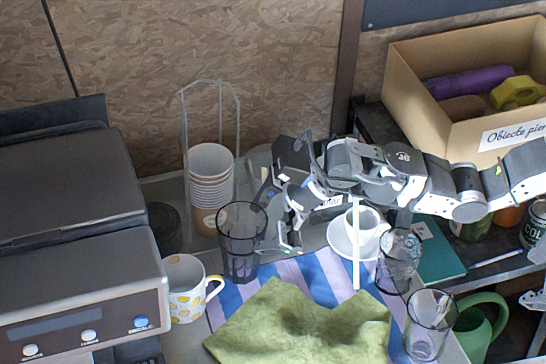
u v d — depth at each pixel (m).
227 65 1.574
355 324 1.392
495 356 2.281
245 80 1.612
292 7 1.534
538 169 1.298
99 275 1.034
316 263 1.495
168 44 1.498
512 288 2.479
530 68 1.807
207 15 1.484
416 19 1.635
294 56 1.613
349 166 1.265
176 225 1.464
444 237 1.939
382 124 1.690
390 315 1.402
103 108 1.326
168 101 1.585
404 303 1.440
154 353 1.301
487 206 1.361
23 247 1.058
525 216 2.012
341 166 1.275
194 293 1.347
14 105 1.477
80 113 1.317
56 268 1.040
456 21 1.691
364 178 1.264
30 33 1.393
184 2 1.451
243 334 1.374
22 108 1.279
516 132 1.559
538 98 1.716
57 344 1.046
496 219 1.978
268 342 1.350
